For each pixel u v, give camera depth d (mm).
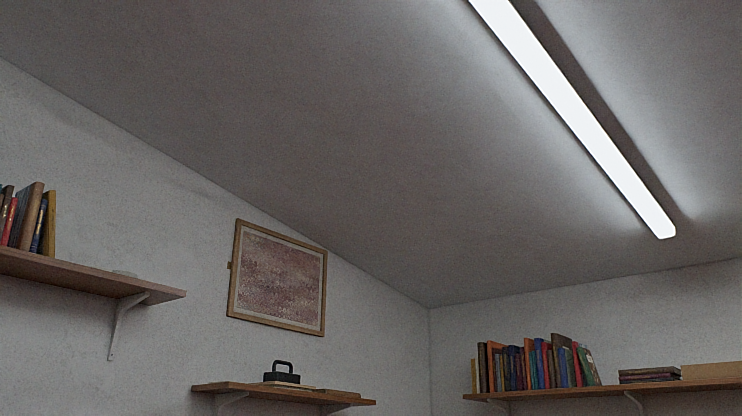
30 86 2073
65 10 1797
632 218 2470
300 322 2774
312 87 1978
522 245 2779
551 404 2984
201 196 2522
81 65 2008
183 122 2227
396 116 2062
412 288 3366
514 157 2193
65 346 1960
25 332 1878
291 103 2062
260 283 2645
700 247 2616
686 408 2612
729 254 2642
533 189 2362
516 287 3200
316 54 1843
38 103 2081
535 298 3204
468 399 3050
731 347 2574
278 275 2737
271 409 2541
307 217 2770
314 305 2869
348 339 3011
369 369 3079
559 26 1647
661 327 2772
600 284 3008
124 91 2105
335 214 2716
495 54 1762
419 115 2043
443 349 3466
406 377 3298
